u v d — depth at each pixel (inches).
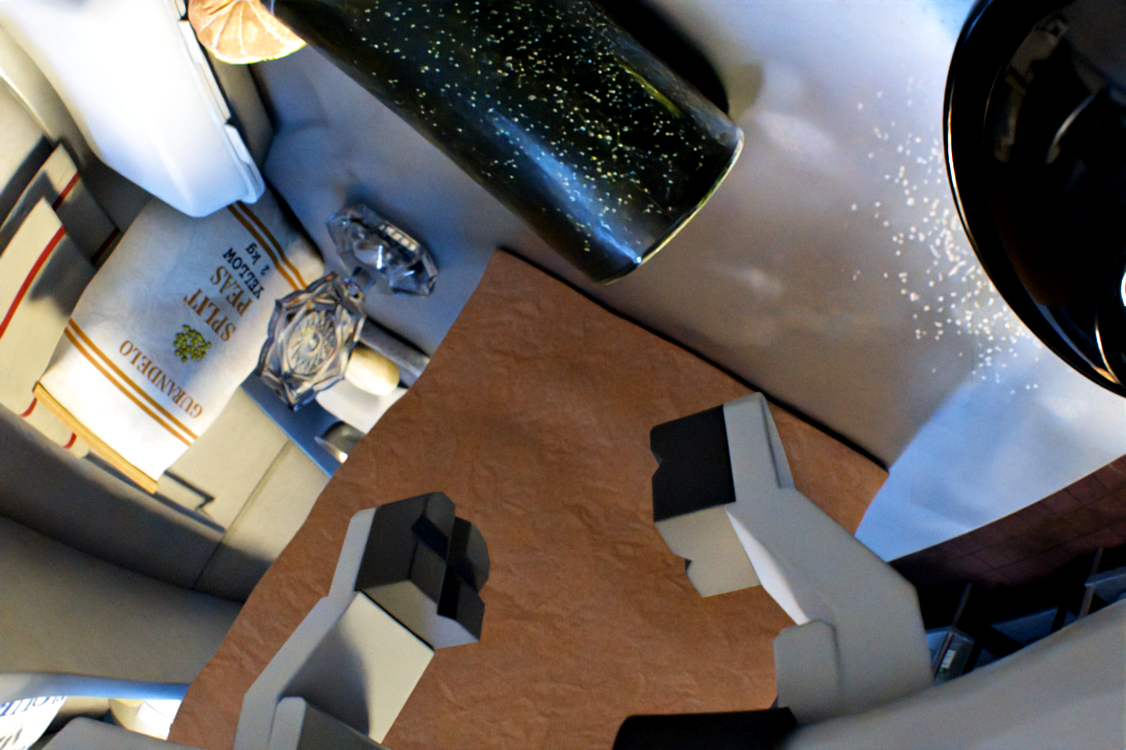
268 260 20.83
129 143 13.78
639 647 12.60
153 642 26.89
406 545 3.65
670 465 3.20
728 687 12.44
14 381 18.10
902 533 16.40
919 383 11.23
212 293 19.63
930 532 15.45
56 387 16.80
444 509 3.98
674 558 13.51
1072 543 70.67
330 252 22.32
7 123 14.91
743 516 2.79
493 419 14.40
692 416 3.38
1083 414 8.78
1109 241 3.16
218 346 20.45
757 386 14.62
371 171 15.89
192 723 11.47
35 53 12.23
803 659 2.17
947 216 7.96
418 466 13.84
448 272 18.49
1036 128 3.38
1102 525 63.04
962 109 4.44
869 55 6.70
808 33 6.96
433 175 14.56
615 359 14.98
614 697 12.27
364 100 13.32
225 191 15.56
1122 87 2.66
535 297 15.34
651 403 14.56
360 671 3.55
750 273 11.58
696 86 8.74
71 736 3.15
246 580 52.77
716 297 12.76
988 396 10.26
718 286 12.43
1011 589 92.04
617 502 13.85
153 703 30.47
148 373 18.37
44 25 10.26
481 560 4.17
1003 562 87.01
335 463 56.22
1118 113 2.73
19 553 20.12
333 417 51.47
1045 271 4.18
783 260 10.80
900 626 2.07
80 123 15.17
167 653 27.14
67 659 16.47
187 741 11.29
